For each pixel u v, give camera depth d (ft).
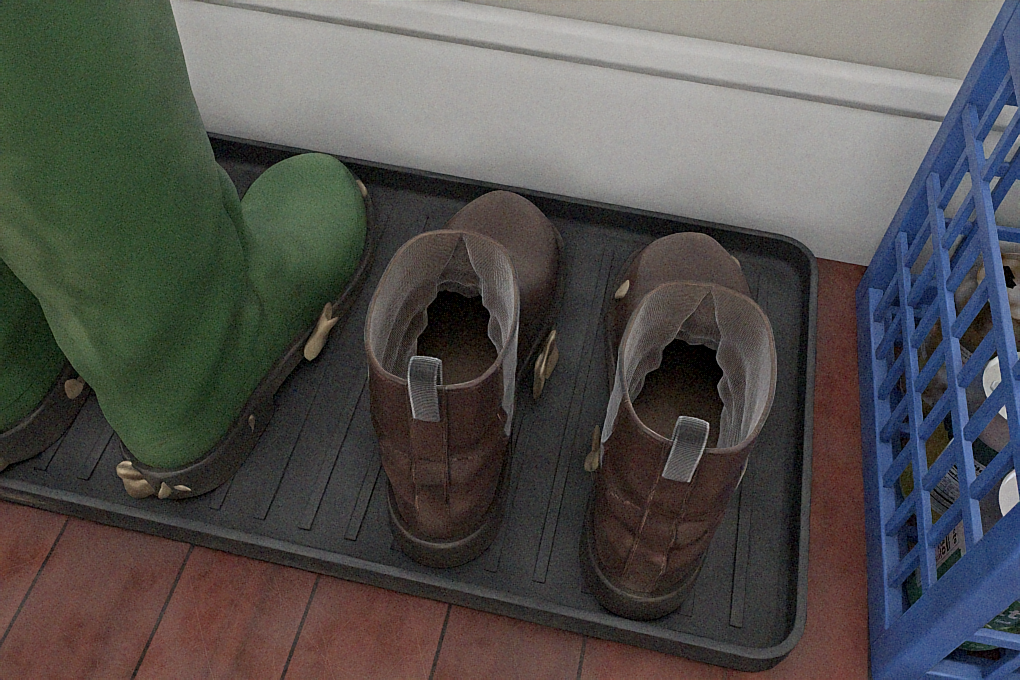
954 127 1.865
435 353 2.117
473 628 1.848
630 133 2.261
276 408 2.117
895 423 1.943
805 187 2.271
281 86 2.392
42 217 1.285
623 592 1.757
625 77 2.139
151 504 1.970
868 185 2.224
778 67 2.044
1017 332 1.805
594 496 1.874
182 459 1.875
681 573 1.699
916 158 2.134
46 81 1.145
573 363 2.210
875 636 1.820
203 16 2.270
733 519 1.983
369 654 1.813
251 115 2.496
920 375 1.832
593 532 1.831
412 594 1.865
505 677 1.793
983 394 1.697
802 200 2.305
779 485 2.033
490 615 1.864
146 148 1.350
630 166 2.342
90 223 1.327
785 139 2.173
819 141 2.157
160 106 1.357
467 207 2.286
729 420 1.766
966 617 1.512
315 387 2.145
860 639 1.854
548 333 2.238
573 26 2.093
